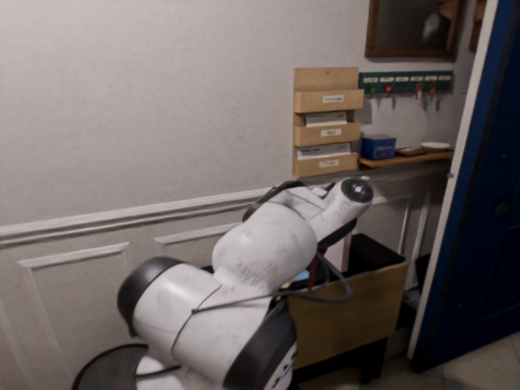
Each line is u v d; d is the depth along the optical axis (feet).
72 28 2.859
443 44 4.258
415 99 4.475
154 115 3.374
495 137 3.666
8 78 2.831
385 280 4.114
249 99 3.662
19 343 3.762
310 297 1.346
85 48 2.948
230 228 4.165
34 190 3.238
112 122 3.259
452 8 4.102
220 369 1.145
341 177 4.517
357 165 4.547
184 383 1.297
